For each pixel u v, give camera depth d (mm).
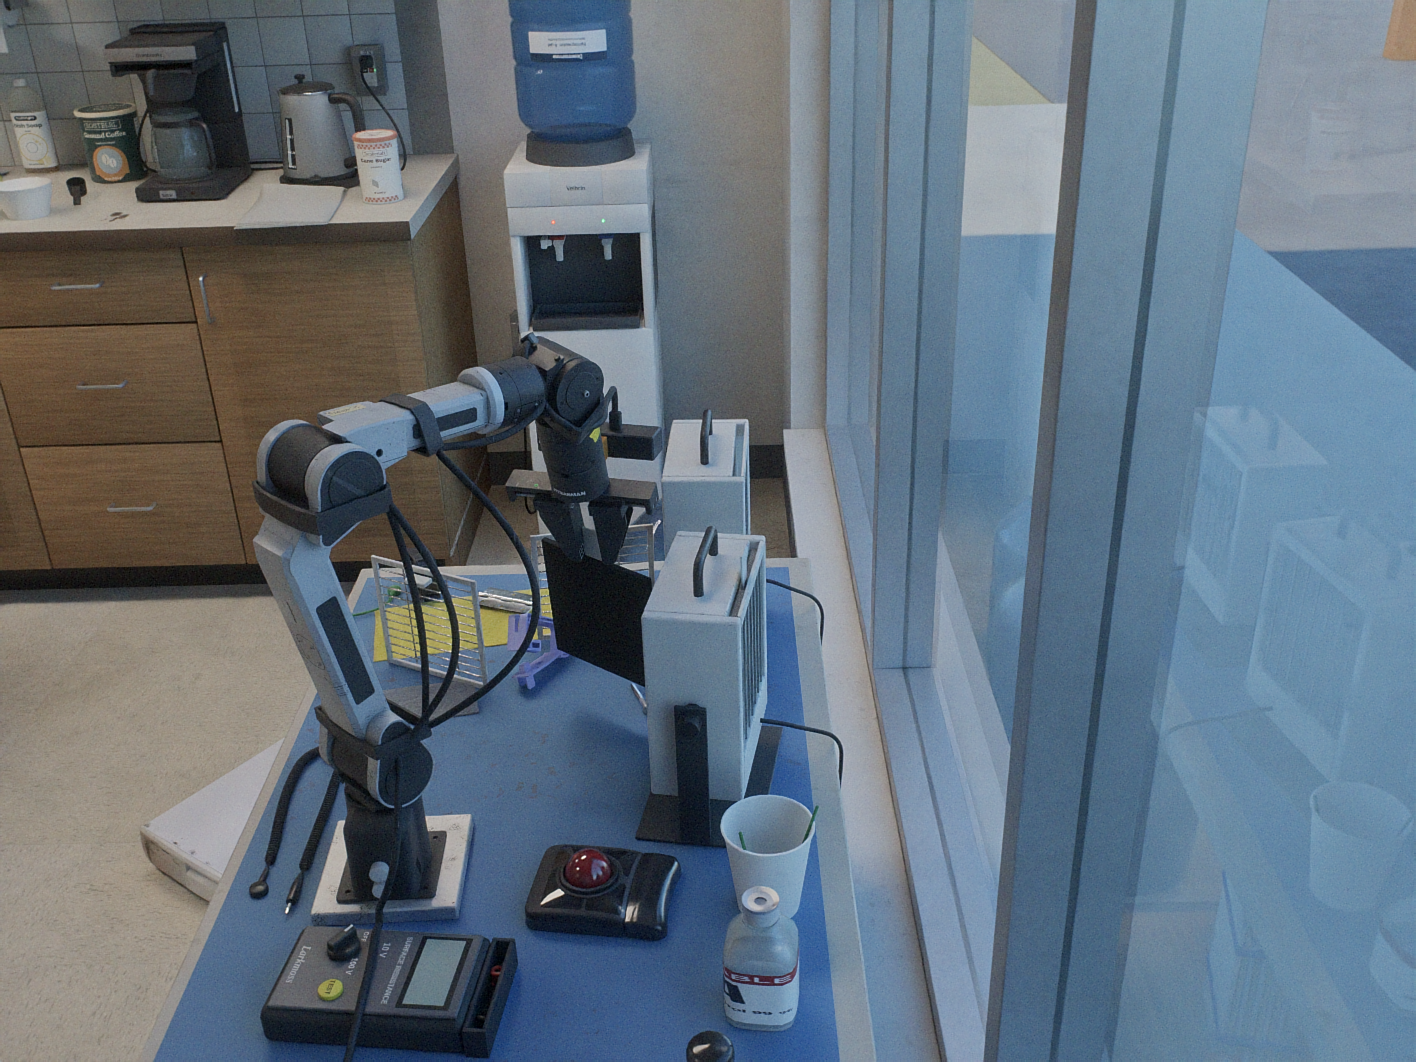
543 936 1237
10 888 2440
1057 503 1033
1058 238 980
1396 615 3119
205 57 2999
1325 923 2279
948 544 3477
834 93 2931
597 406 1298
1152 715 1122
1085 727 1127
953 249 2015
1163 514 1038
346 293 2957
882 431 2148
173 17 3279
